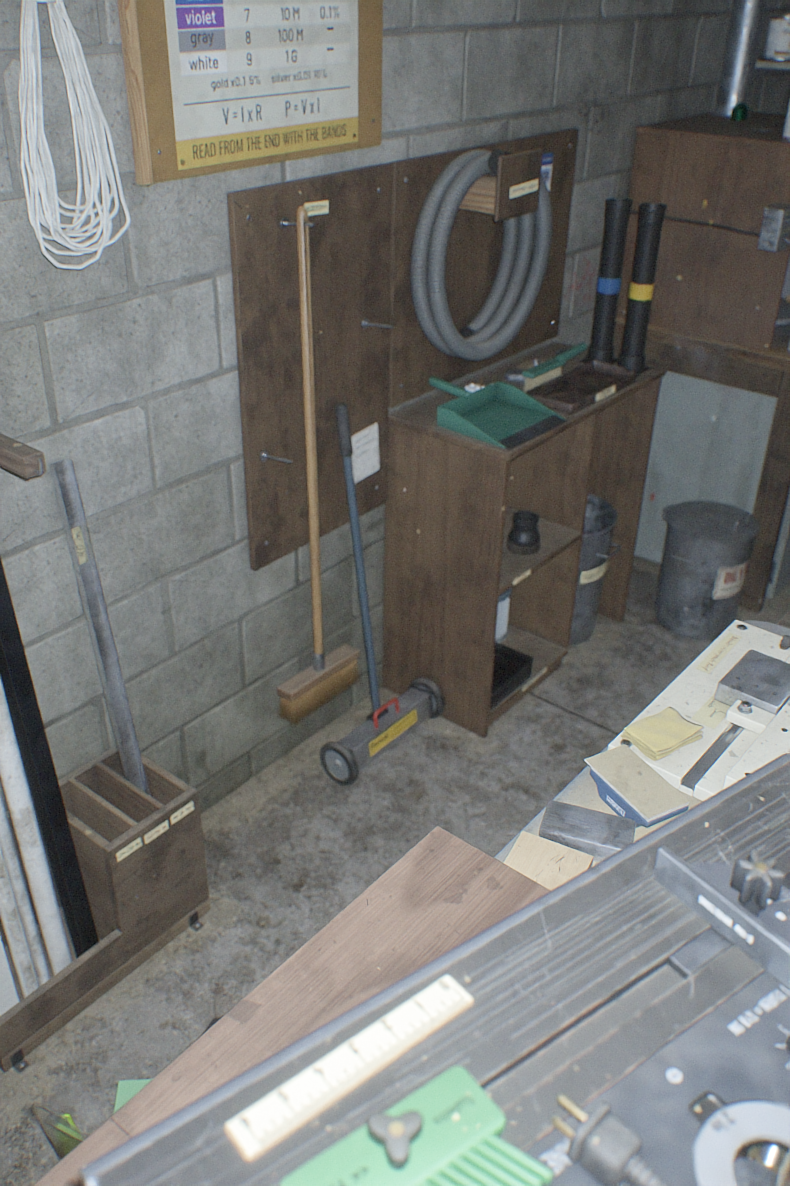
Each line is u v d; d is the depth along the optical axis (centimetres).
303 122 210.6
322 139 216.2
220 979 221.3
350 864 249.9
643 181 317.9
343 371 245.0
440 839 108.0
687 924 72.0
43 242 165.0
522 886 102.7
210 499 228.0
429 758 283.5
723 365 322.7
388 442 269.6
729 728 146.7
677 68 322.2
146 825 209.7
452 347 255.7
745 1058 63.2
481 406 270.9
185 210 196.7
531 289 270.0
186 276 202.2
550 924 71.8
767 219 291.7
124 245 189.4
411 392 268.7
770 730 141.9
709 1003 66.5
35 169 160.0
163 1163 57.2
